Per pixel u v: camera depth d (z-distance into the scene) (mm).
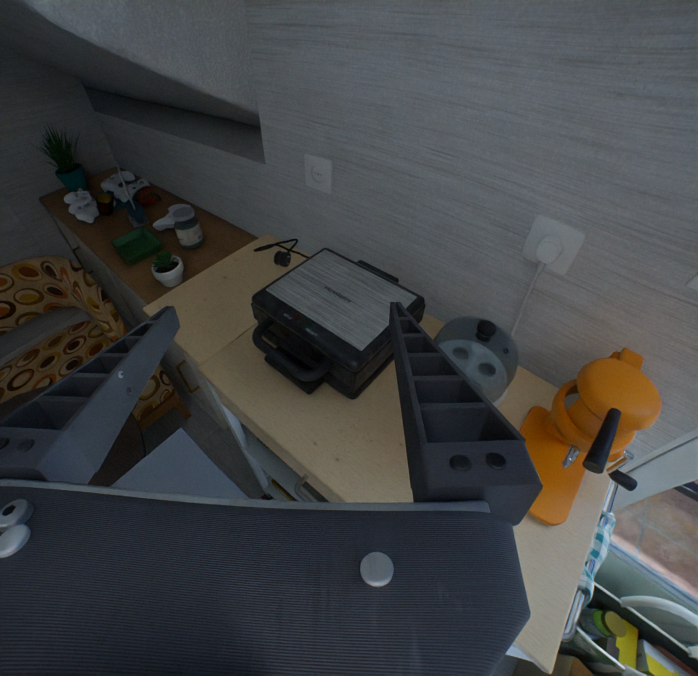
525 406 612
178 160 1219
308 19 579
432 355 111
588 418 402
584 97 399
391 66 539
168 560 57
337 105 658
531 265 589
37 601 52
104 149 1598
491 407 89
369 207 770
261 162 928
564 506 479
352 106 638
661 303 471
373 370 616
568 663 784
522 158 495
